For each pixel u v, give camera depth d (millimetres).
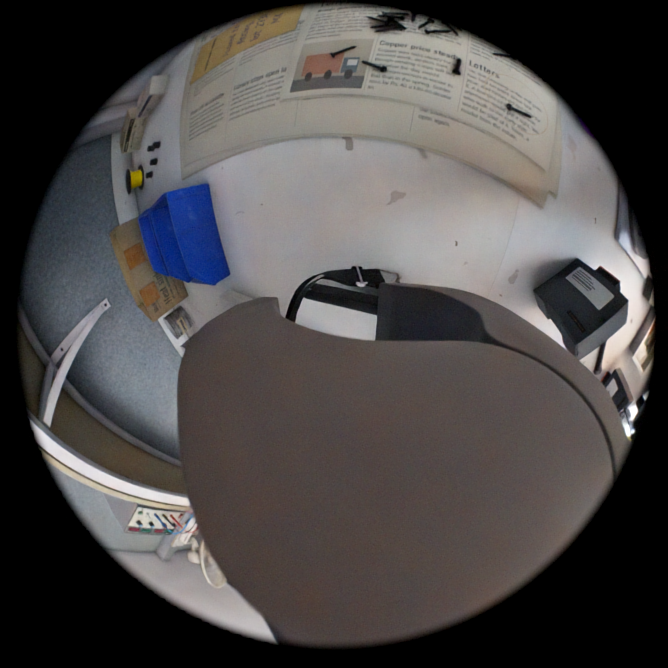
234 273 285
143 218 208
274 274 252
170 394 592
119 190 192
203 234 215
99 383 260
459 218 126
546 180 53
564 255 80
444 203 124
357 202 155
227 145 139
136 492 150
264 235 217
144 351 460
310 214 180
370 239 174
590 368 96
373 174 132
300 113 103
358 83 68
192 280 292
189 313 490
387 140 105
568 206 51
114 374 328
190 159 159
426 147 96
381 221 159
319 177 150
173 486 361
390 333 88
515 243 110
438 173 109
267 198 182
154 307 319
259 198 185
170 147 148
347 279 172
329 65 55
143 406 450
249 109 102
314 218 181
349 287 219
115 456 191
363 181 140
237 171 167
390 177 129
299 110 100
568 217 58
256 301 69
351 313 242
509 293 139
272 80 72
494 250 126
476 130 64
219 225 232
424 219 141
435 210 132
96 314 233
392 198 141
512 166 68
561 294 84
